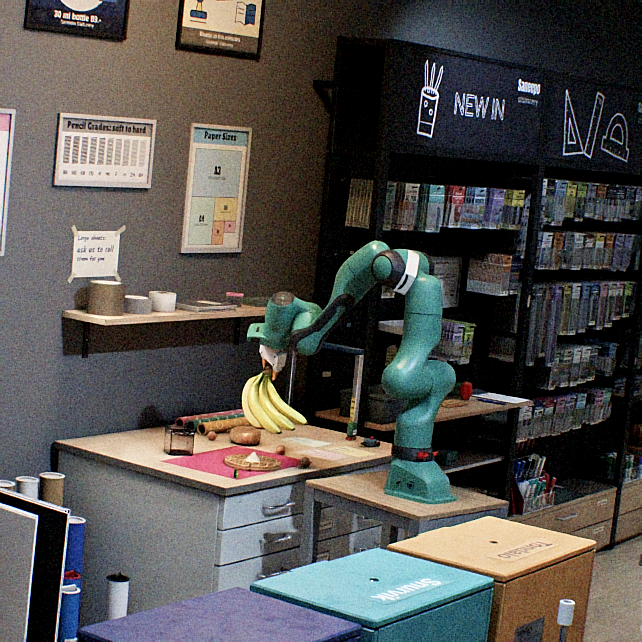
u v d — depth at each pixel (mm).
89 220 5016
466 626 2555
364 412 5824
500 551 2790
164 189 5284
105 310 4933
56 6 4741
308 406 5924
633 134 7376
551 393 7333
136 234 5205
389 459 5274
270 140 5707
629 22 7964
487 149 6285
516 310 6830
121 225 5140
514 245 6815
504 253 6739
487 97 6230
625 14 7914
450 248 6613
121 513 4853
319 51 5865
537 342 6980
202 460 4923
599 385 7782
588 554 2902
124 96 5059
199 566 4671
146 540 4795
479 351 6905
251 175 5649
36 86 4737
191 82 5312
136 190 5173
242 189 5609
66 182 4889
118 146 5063
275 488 4796
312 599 2403
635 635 6416
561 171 7327
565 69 7456
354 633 2280
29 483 4745
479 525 2978
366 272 4610
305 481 4919
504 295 6632
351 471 5120
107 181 5047
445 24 6541
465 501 4519
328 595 2433
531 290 6739
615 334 8065
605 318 7505
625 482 7913
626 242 7562
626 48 7972
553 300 7022
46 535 4187
